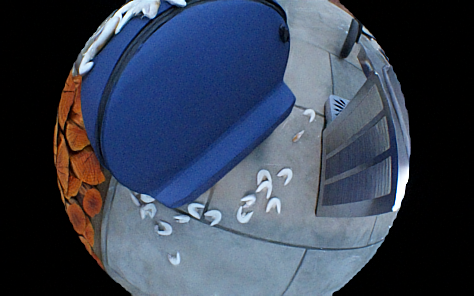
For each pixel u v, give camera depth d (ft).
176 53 0.331
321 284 1.045
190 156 0.780
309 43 2.131
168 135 0.517
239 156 1.018
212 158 0.895
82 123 0.825
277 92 1.004
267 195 1.407
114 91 0.288
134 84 0.311
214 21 0.335
